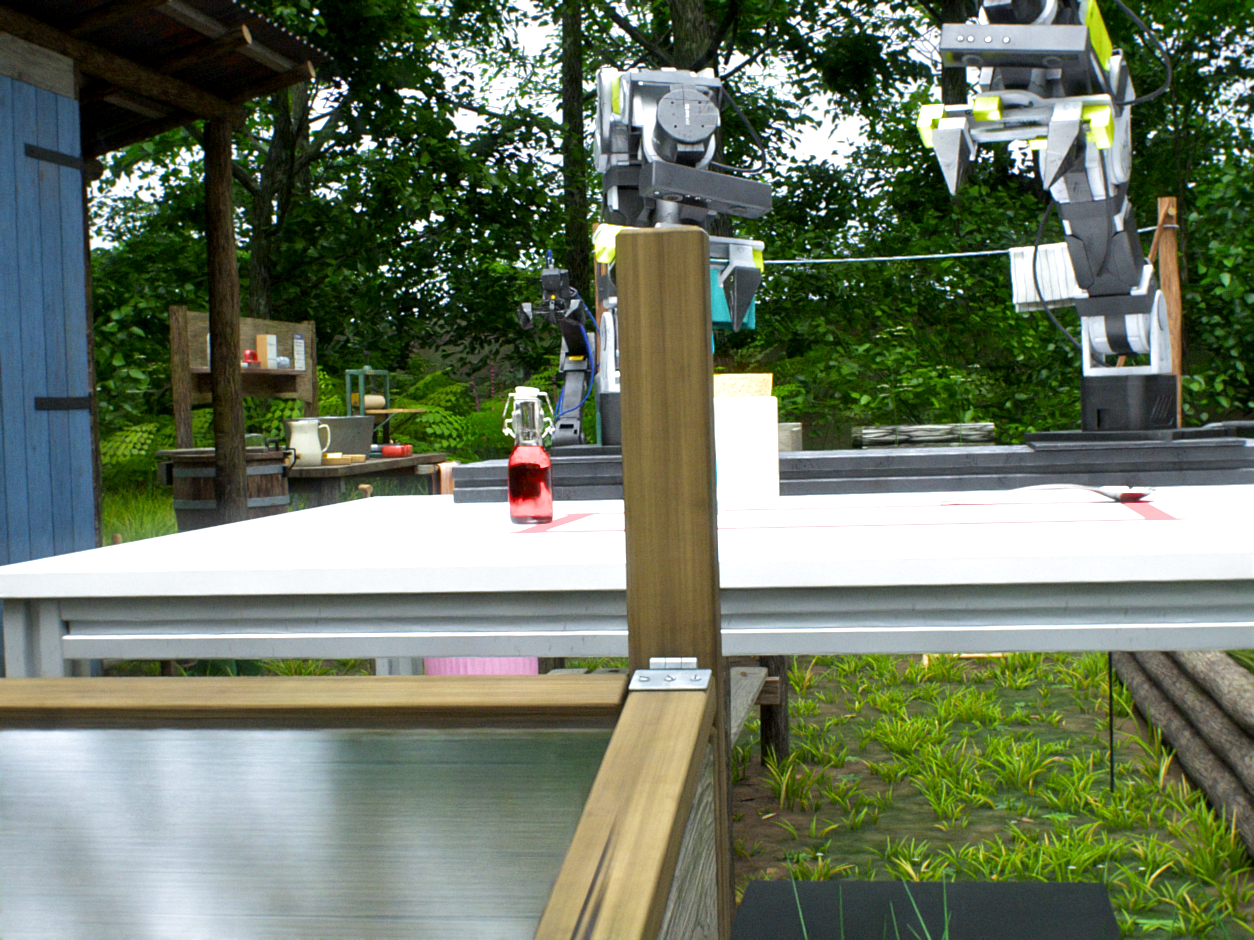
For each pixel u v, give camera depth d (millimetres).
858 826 3926
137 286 18117
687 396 801
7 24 4840
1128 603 1121
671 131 1637
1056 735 4909
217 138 6421
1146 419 1834
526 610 1186
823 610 1154
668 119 1641
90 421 5275
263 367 8382
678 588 805
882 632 1148
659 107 1645
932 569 1131
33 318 4874
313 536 1483
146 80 5750
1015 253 8844
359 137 18851
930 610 1143
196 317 7769
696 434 801
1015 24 1543
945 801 4114
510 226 21051
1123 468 1808
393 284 21327
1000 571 1124
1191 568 1104
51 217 4991
